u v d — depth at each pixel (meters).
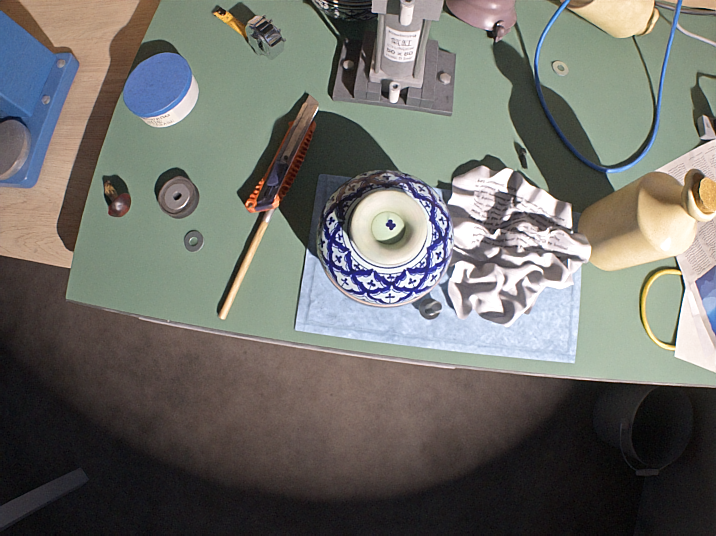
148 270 0.455
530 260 0.427
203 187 0.470
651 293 0.450
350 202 0.369
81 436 1.227
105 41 0.633
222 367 1.269
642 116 0.487
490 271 0.419
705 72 0.503
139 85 0.445
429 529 1.189
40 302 1.298
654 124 0.486
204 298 0.450
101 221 0.465
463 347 0.440
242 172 0.472
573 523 1.182
